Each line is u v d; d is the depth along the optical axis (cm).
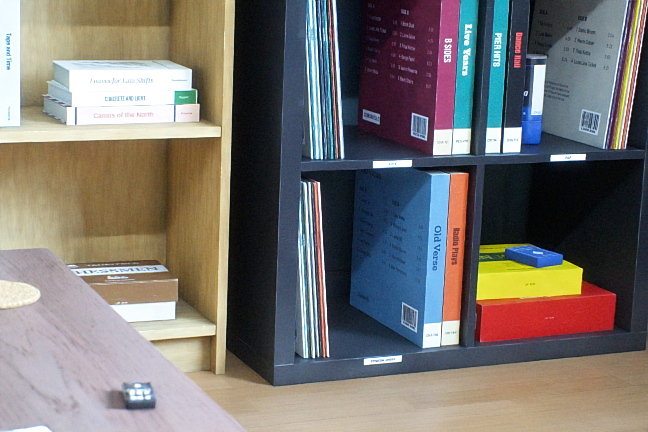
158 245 291.3
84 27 277.0
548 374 277.2
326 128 260.9
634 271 290.4
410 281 280.0
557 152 278.6
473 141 272.5
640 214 287.8
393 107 283.1
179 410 120.4
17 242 280.1
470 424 249.0
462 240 276.0
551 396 264.8
